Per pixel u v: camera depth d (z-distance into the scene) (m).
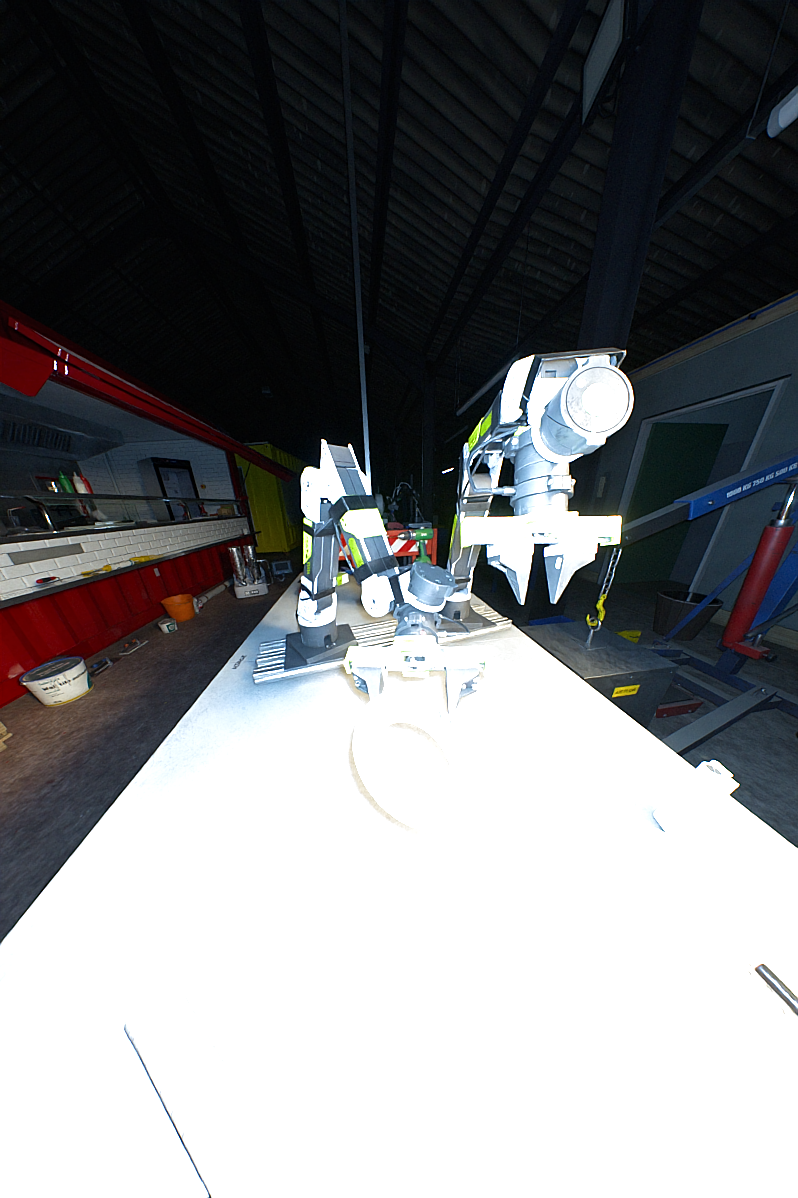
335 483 0.393
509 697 0.506
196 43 2.166
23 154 2.936
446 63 1.806
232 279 5.222
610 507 3.283
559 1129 0.141
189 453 4.619
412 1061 0.164
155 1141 0.142
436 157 2.305
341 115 2.283
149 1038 0.164
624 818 0.298
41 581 1.510
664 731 1.259
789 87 0.885
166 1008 0.175
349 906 0.241
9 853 0.863
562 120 1.877
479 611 0.883
